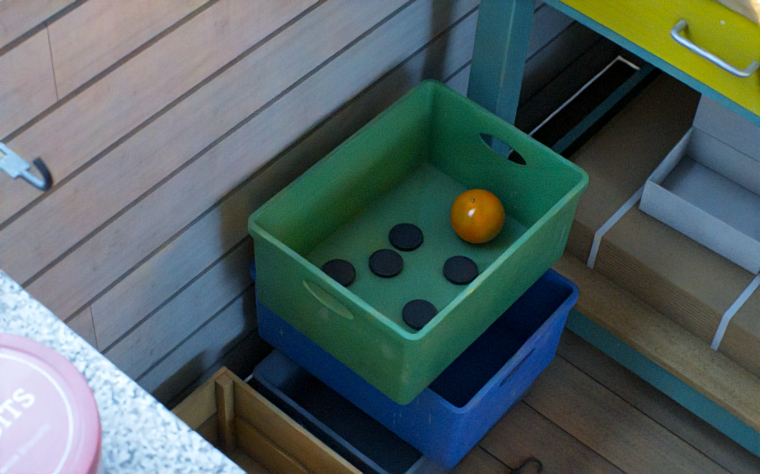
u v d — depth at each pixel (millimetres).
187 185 1823
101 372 1215
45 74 1468
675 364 2174
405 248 2046
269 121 1901
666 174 2306
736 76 1688
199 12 1633
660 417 2298
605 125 2516
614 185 2304
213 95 1754
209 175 1854
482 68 2052
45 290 1691
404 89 2172
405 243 2051
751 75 1716
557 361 2364
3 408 1079
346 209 2059
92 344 1850
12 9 1368
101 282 1785
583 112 2766
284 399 2080
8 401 1083
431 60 2191
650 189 2222
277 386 2195
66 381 1100
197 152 1799
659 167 2235
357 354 1871
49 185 1086
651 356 2192
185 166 1796
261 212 1867
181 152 1768
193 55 1670
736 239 2168
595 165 2331
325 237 2053
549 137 2714
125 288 1840
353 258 2038
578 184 1933
